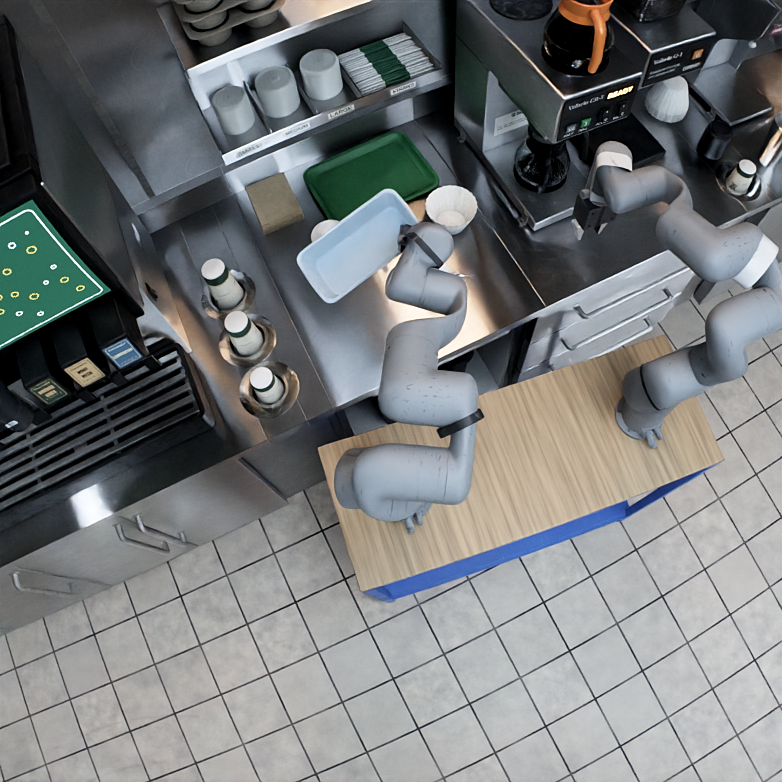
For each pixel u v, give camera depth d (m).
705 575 2.225
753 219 1.909
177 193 1.758
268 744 2.115
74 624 2.306
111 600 2.336
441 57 1.782
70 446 1.513
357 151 1.875
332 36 1.515
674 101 1.804
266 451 1.809
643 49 1.351
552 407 1.537
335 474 1.107
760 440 2.394
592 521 2.191
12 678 2.233
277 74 1.444
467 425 0.891
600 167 1.171
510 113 1.689
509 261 1.715
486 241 1.743
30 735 2.149
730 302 0.957
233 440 1.582
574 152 1.843
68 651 2.267
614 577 2.254
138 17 1.248
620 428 1.501
